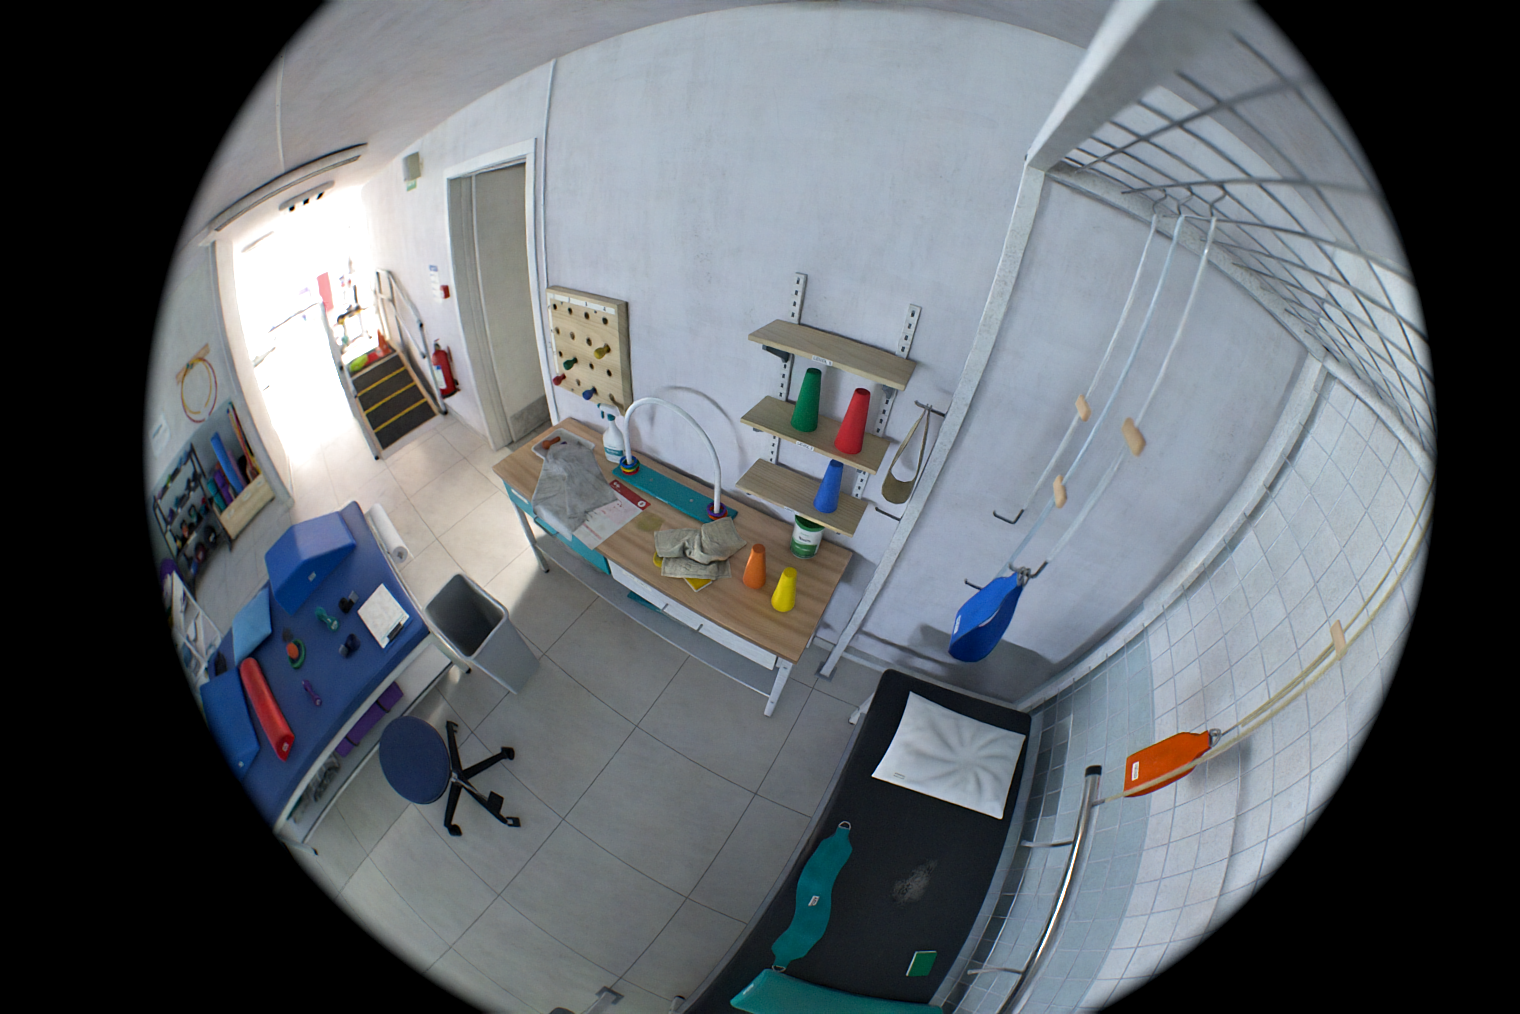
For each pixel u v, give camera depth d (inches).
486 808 32.31
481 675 54.48
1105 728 32.63
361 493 76.54
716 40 27.87
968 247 31.62
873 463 41.04
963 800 33.46
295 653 22.88
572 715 54.70
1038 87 20.26
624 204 43.84
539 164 45.28
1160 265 23.19
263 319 148.02
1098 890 11.67
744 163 35.63
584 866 32.44
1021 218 23.82
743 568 52.14
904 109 26.82
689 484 63.25
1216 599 24.59
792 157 33.51
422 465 92.53
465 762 39.48
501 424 102.75
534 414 113.66
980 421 39.69
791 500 49.19
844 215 34.92
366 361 103.31
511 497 60.63
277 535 49.40
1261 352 19.66
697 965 20.65
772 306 43.46
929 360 39.00
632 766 50.13
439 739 30.44
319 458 79.28
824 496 47.13
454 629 51.56
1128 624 37.05
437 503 83.59
